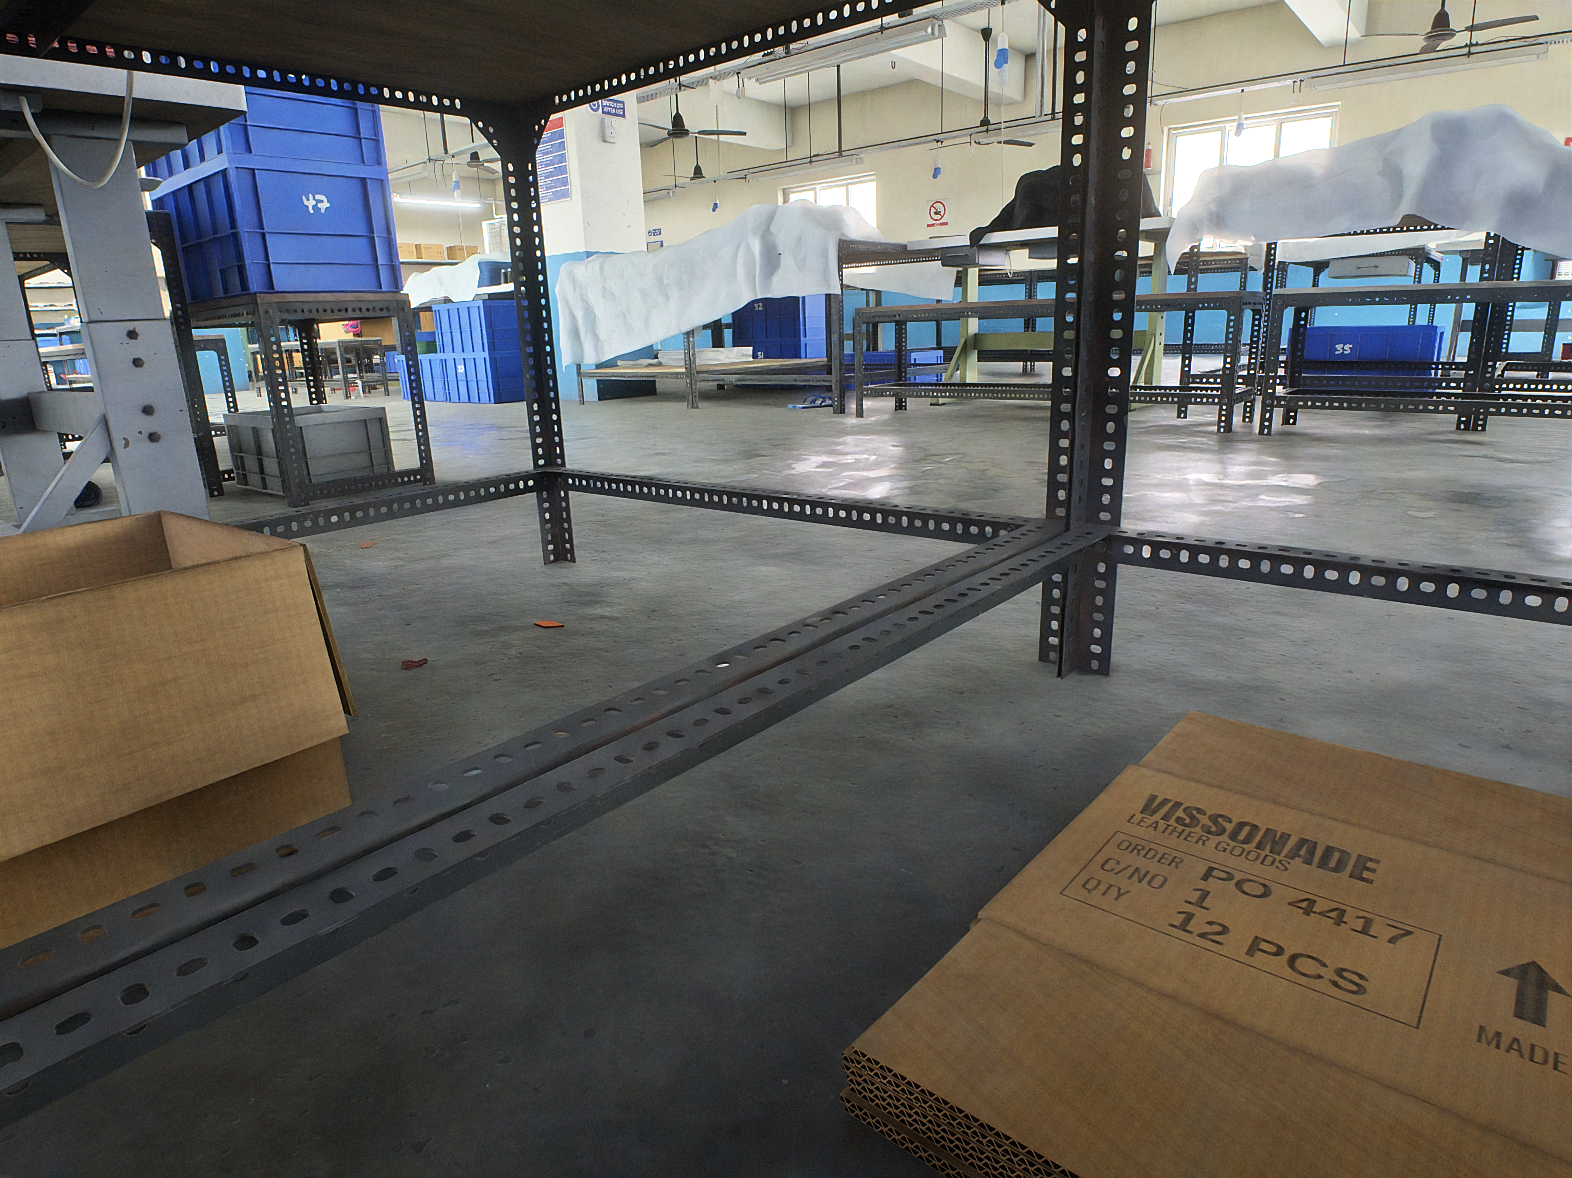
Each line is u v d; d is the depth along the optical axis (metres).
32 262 3.076
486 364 5.643
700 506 1.353
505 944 0.594
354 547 1.791
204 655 0.624
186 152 2.225
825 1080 0.476
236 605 0.640
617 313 4.841
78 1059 0.315
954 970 0.485
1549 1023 0.423
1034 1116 0.391
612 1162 0.431
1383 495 1.914
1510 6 6.692
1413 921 0.504
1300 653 1.043
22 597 0.776
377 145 2.311
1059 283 0.931
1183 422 3.344
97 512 2.038
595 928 0.607
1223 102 8.132
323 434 2.433
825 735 0.884
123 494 1.321
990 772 0.798
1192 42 8.167
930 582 0.773
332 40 1.045
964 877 0.648
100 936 0.608
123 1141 0.447
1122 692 0.956
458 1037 0.514
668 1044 0.504
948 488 2.171
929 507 1.089
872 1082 0.439
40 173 1.563
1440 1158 0.358
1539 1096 0.384
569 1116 0.458
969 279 4.385
